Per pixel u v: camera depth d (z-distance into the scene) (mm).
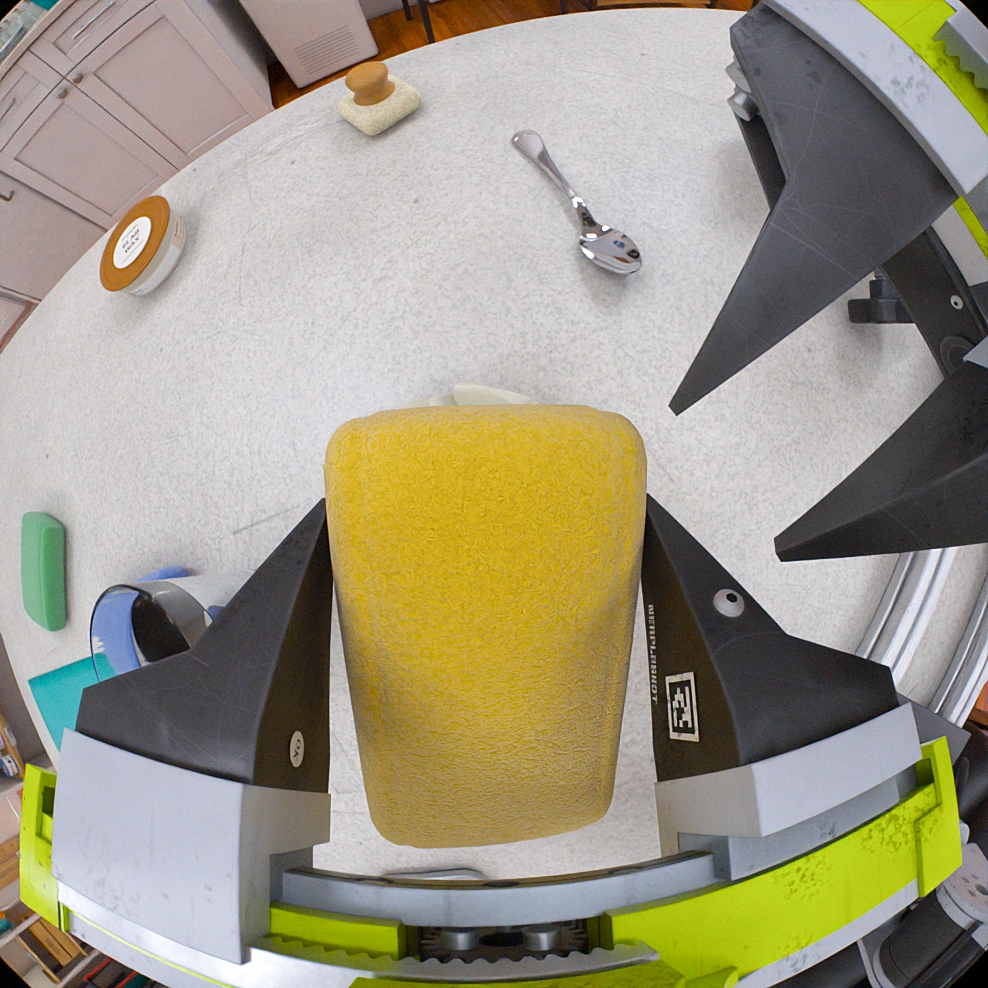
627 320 238
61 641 291
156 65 555
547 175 241
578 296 240
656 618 85
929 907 67
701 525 234
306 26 777
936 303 75
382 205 252
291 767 59
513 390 244
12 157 469
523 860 244
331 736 257
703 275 232
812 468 226
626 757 238
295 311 258
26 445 296
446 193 248
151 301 273
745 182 227
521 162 243
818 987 170
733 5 877
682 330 234
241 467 262
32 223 734
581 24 236
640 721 237
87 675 285
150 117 709
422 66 250
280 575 75
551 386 242
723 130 227
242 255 264
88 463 281
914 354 214
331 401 255
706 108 228
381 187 253
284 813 53
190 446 267
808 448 226
